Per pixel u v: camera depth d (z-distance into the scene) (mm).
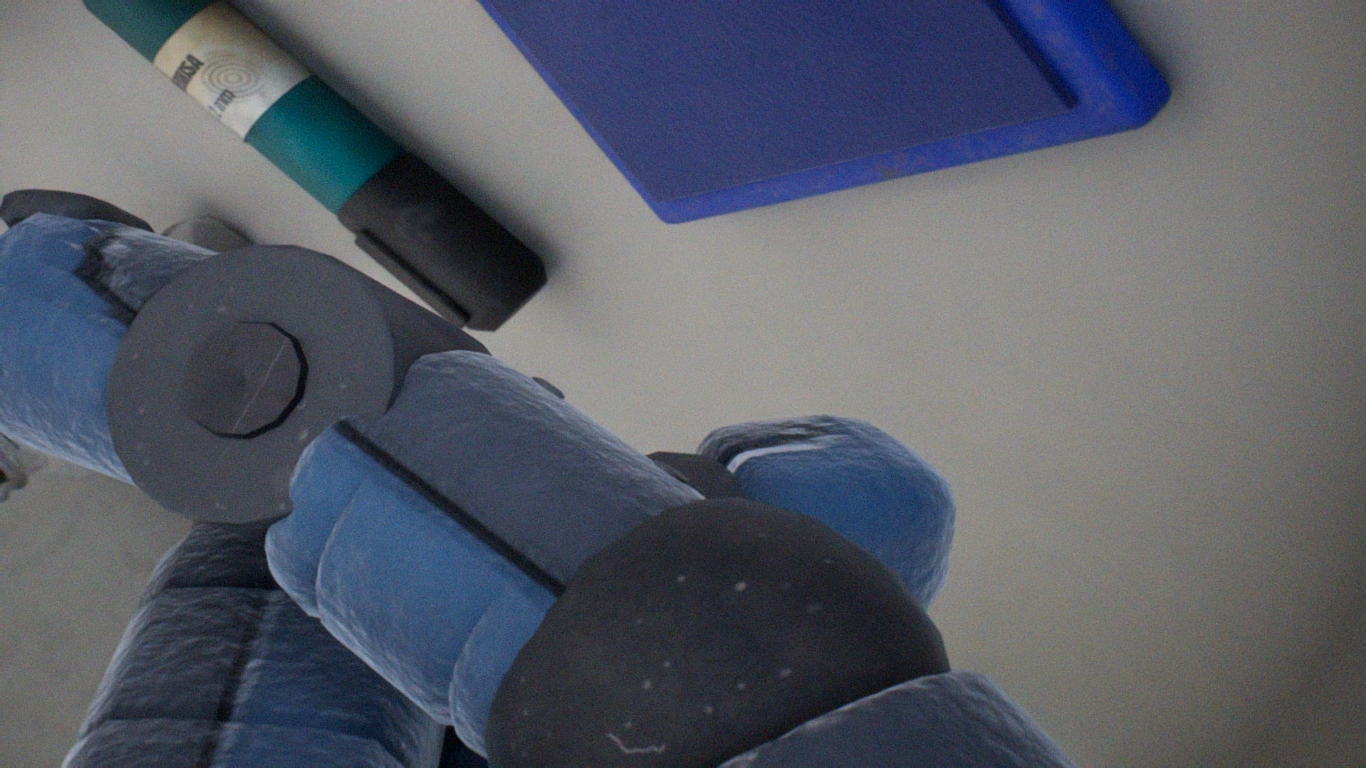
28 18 535
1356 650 372
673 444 475
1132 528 389
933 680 102
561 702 102
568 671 103
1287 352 332
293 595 117
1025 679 449
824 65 332
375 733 116
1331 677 382
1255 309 330
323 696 117
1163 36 304
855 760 96
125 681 118
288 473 114
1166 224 330
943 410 401
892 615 105
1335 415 335
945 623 454
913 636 105
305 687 118
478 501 110
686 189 379
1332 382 330
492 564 108
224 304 120
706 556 104
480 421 113
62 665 3055
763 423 158
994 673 455
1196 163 317
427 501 110
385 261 446
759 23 335
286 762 111
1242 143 308
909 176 360
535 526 108
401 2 422
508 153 436
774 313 414
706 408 456
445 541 109
